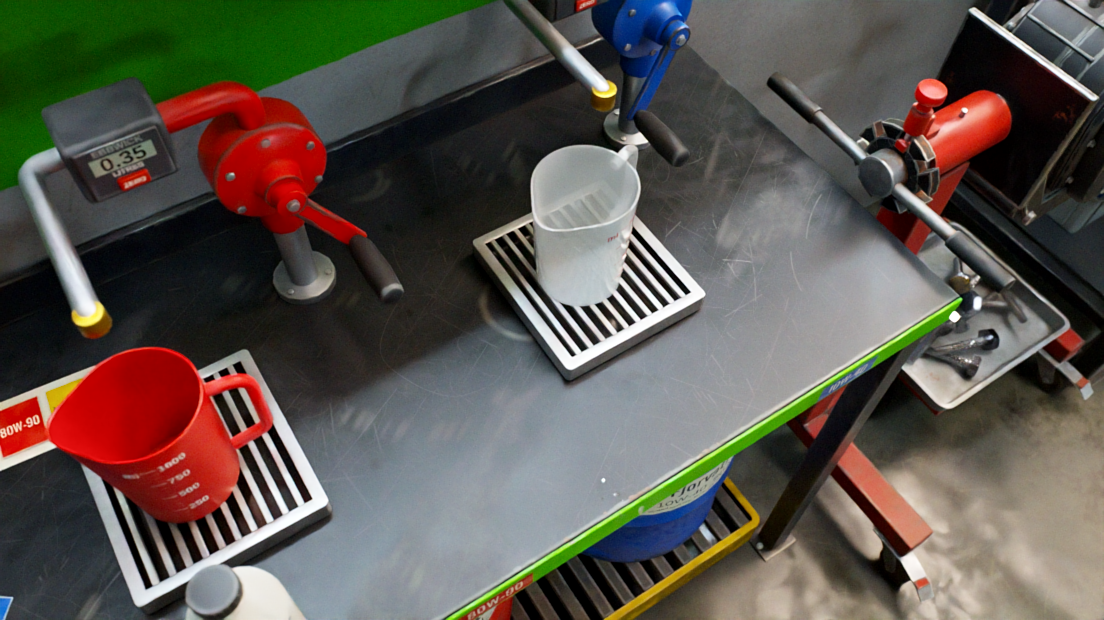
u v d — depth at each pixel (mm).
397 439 954
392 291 916
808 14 1511
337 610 852
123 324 1025
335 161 1122
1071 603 1740
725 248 1112
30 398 966
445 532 898
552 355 1000
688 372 1011
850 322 1055
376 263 931
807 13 1507
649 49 1076
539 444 955
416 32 1068
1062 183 1295
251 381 810
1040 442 1935
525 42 1182
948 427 1949
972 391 1767
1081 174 1268
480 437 958
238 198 883
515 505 916
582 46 1228
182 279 1063
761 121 1240
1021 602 1739
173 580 836
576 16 1201
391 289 916
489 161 1184
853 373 1038
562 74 1244
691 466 949
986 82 1194
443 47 1108
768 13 1444
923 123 1065
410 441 953
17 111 864
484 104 1200
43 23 818
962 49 1203
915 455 1909
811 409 1711
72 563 870
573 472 939
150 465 755
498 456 946
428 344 1022
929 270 1102
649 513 1480
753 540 1790
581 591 1717
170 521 861
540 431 964
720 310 1060
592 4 939
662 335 1038
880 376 1221
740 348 1031
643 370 1010
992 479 1883
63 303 1039
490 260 1057
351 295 1057
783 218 1142
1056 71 1105
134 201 1015
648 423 973
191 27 902
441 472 934
